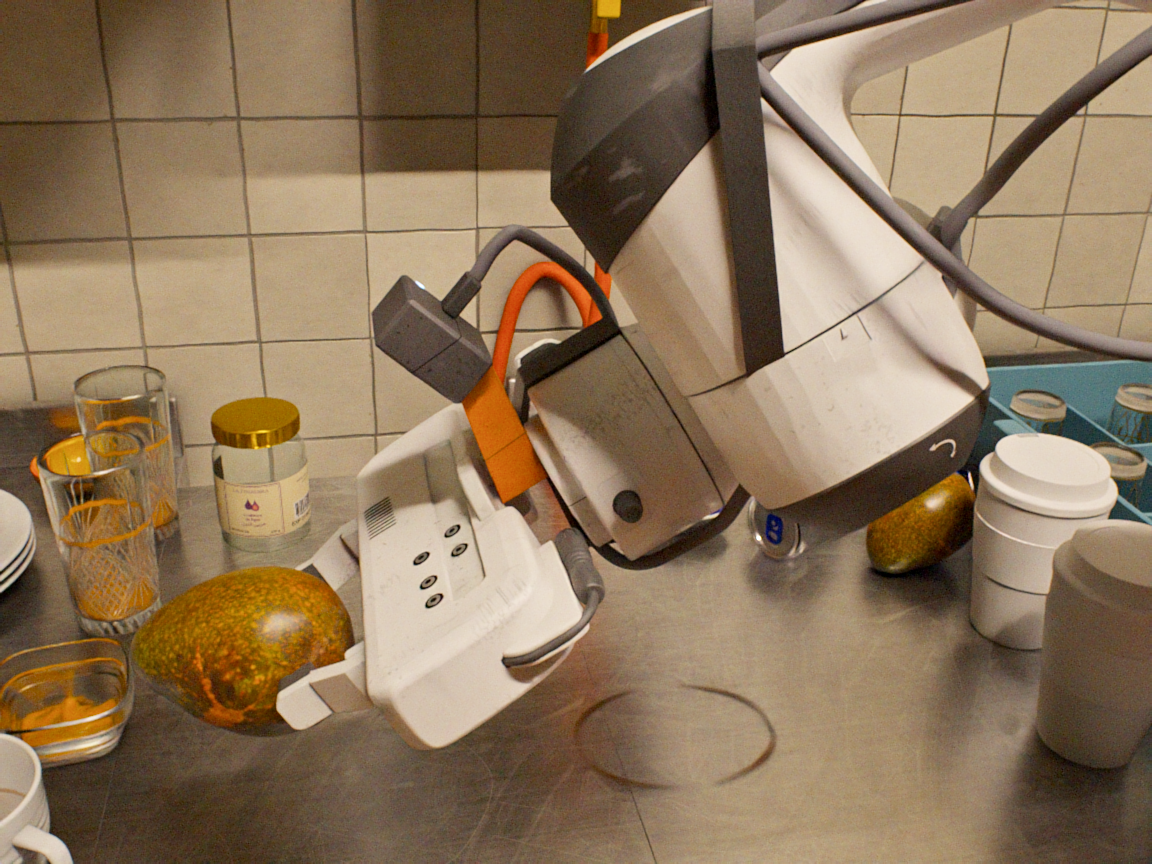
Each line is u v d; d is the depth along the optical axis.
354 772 0.658
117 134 0.905
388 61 0.924
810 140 0.321
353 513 0.934
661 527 0.453
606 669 0.755
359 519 0.511
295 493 0.864
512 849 0.609
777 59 0.335
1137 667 0.629
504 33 0.934
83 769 0.652
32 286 0.942
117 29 0.871
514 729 0.697
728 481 0.450
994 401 0.937
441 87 0.942
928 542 0.844
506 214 1.002
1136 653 0.625
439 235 0.997
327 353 1.023
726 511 0.427
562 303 1.050
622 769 0.668
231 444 0.832
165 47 0.884
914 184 1.072
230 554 0.870
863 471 0.348
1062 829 0.632
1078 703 0.661
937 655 0.779
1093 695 0.651
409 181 0.971
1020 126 1.068
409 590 0.431
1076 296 1.166
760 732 0.702
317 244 0.978
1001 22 0.343
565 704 0.721
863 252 0.343
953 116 1.050
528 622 0.393
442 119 0.954
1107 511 0.737
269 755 0.669
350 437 1.064
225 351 1.002
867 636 0.798
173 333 0.985
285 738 0.683
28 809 0.521
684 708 0.721
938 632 0.804
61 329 0.963
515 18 0.930
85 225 0.930
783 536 0.875
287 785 0.647
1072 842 0.623
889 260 0.348
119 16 0.867
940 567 0.884
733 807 0.642
